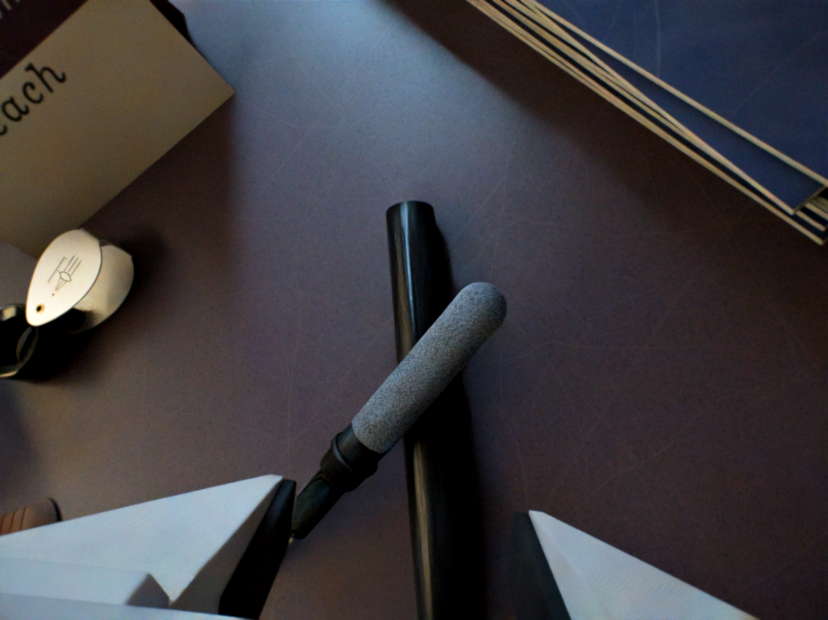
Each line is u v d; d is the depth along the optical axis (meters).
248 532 0.079
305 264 0.235
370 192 0.233
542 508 0.187
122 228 0.269
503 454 0.194
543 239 0.207
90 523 0.069
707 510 0.173
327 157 0.243
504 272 0.208
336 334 0.223
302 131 0.250
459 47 0.235
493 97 0.226
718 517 0.172
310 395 0.221
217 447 0.228
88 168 0.264
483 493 0.193
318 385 0.221
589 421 0.188
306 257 0.235
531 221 0.209
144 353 0.249
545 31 0.209
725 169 0.186
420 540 0.182
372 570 0.199
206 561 0.062
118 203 0.273
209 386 0.235
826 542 0.164
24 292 0.278
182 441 0.233
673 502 0.176
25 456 0.255
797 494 0.168
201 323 0.244
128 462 0.239
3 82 0.237
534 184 0.212
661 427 0.182
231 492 0.087
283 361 0.228
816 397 0.172
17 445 0.258
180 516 0.074
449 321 0.173
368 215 0.231
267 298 0.237
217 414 0.231
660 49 0.178
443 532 0.180
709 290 0.186
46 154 0.256
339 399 0.217
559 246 0.204
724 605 0.071
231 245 0.248
